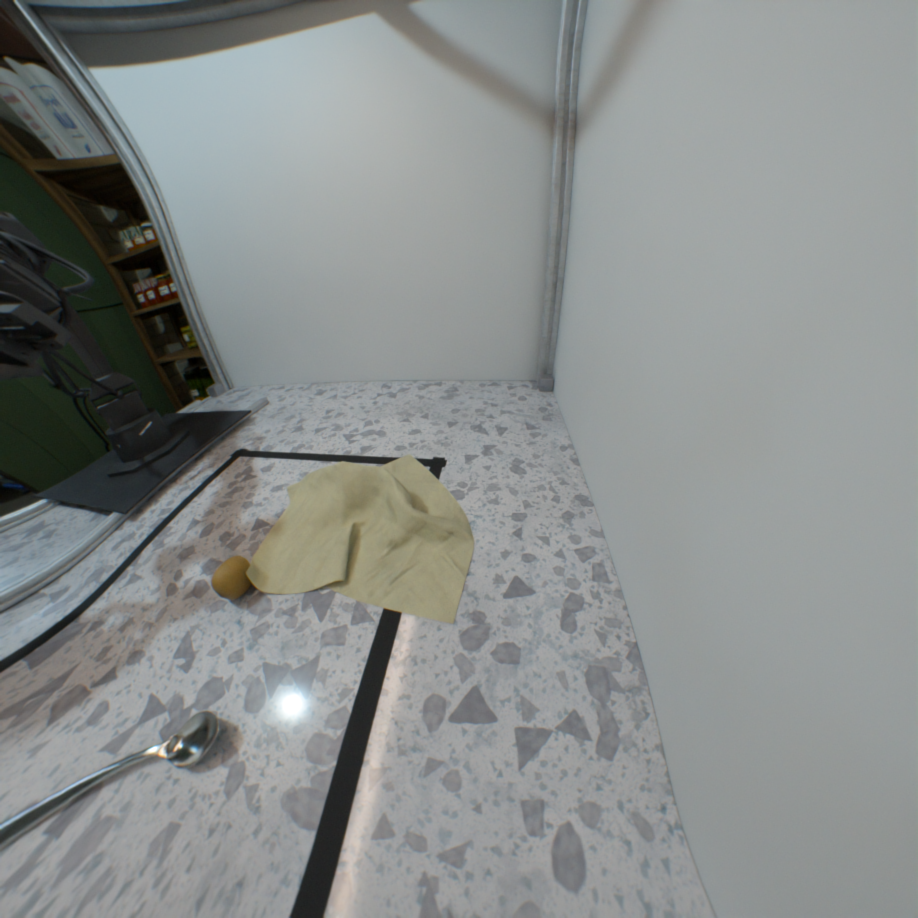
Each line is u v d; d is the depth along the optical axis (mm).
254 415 717
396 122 483
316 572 326
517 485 451
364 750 194
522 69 408
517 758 189
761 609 123
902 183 72
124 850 141
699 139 150
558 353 680
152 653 237
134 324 1242
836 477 90
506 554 348
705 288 172
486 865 136
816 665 89
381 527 379
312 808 158
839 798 80
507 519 395
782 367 117
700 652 165
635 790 162
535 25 370
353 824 153
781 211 105
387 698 227
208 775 166
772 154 105
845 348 85
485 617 286
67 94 805
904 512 69
